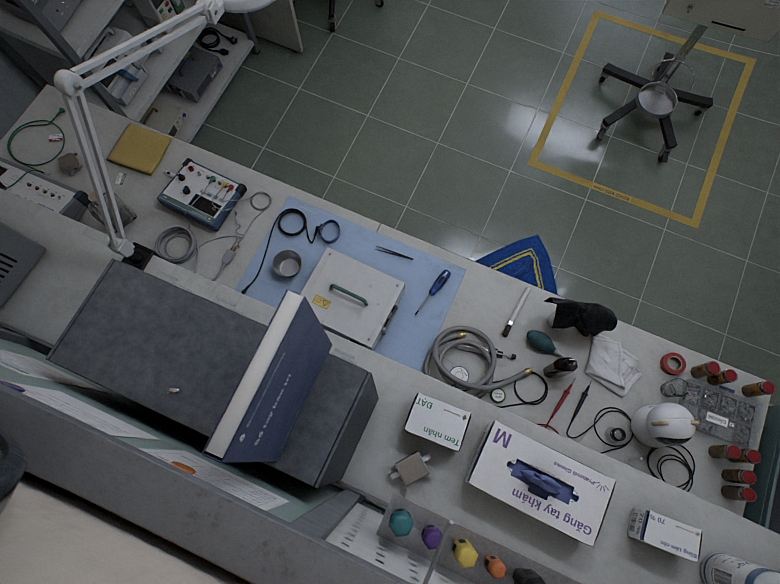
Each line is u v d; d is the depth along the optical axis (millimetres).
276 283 1573
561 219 2627
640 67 2891
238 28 2925
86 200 1614
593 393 1484
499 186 2679
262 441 586
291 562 404
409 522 622
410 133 2767
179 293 769
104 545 376
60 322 1085
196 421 717
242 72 2872
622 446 1440
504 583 688
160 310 762
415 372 1057
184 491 418
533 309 1555
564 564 959
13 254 1048
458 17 2985
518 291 1571
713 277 2541
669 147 2620
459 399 1042
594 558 962
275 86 2847
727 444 1447
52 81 2291
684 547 909
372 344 1443
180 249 1605
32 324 1084
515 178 2693
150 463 424
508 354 1515
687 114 2805
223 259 1583
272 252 1602
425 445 1017
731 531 977
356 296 1446
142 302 765
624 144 2752
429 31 2957
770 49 2918
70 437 430
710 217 2632
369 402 882
